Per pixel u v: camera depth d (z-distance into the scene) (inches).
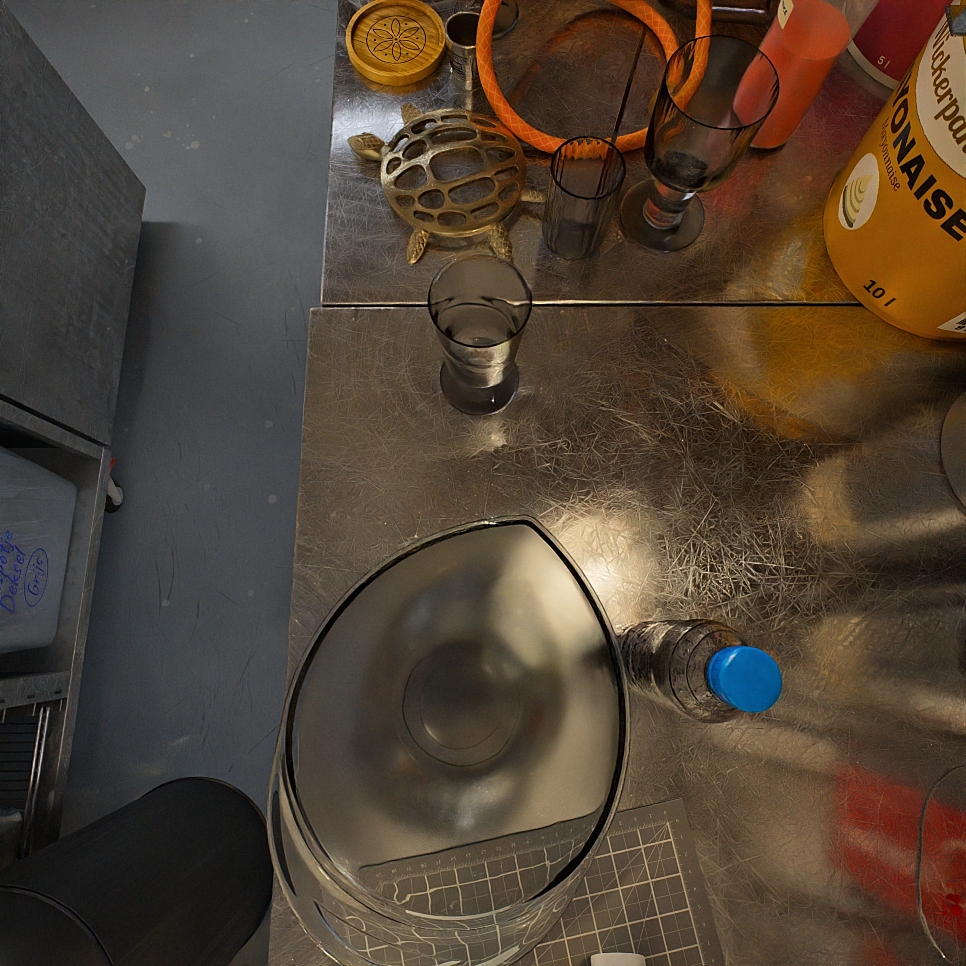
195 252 64.27
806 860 19.57
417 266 24.41
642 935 18.94
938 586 21.62
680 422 22.96
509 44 26.98
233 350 61.73
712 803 19.94
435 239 24.70
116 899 33.20
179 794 47.89
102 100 68.63
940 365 23.58
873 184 21.25
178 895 37.20
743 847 19.64
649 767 20.18
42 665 49.06
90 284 52.09
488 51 23.97
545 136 25.00
